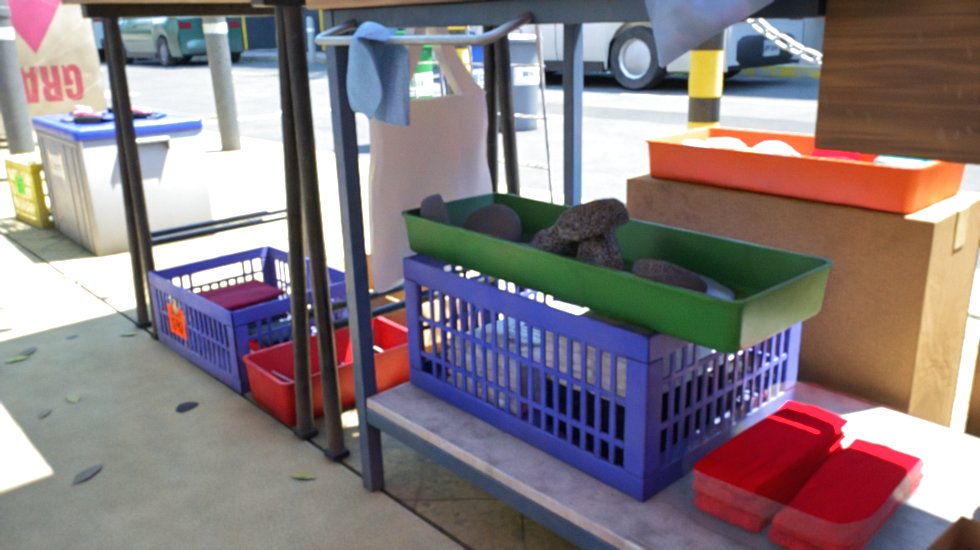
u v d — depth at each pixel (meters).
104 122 2.536
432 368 1.216
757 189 1.204
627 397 0.867
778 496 0.854
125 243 2.554
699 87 2.470
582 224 0.883
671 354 0.867
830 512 0.800
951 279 1.116
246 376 1.539
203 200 2.694
